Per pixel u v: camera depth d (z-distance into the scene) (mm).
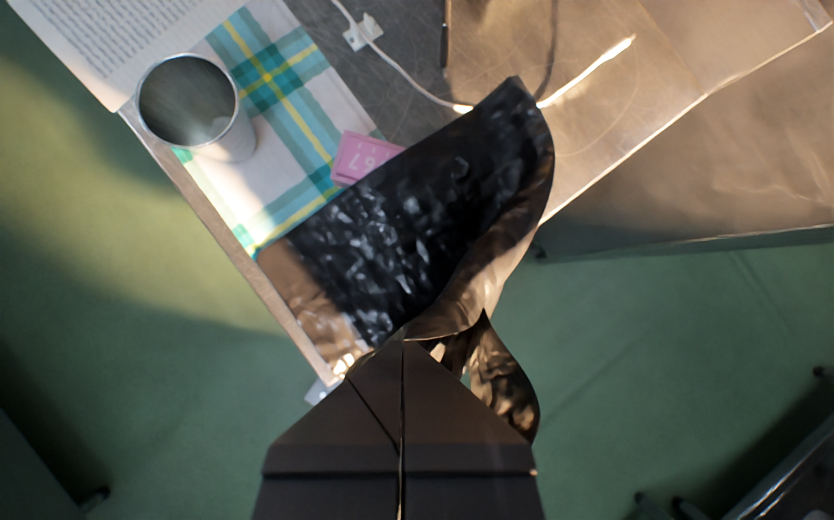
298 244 388
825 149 404
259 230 390
